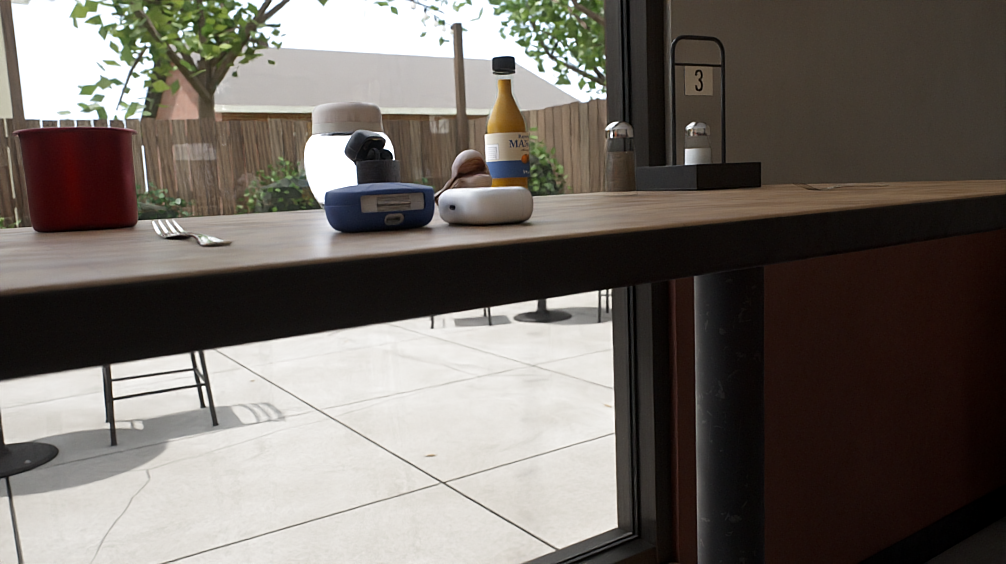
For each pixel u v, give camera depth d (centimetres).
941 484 214.7
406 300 32.1
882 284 190.2
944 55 197.8
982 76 209.4
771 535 173.3
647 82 144.1
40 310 24.8
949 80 200.1
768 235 44.8
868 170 183.0
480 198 44.9
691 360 154.1
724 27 151.8
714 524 89.4
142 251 37.2
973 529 226.6
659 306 150.4
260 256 31.6
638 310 152.4
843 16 172.8
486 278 34.2
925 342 203.8
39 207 61.4
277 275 29.0
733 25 153.1
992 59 211.7
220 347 28.2
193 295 27.3
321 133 80.1
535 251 35.5
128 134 64.6
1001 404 231.1
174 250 36.9
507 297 34.9
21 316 24.5
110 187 62.7
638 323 152.8
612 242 38.1
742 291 85.0
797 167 168.0
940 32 195.8
